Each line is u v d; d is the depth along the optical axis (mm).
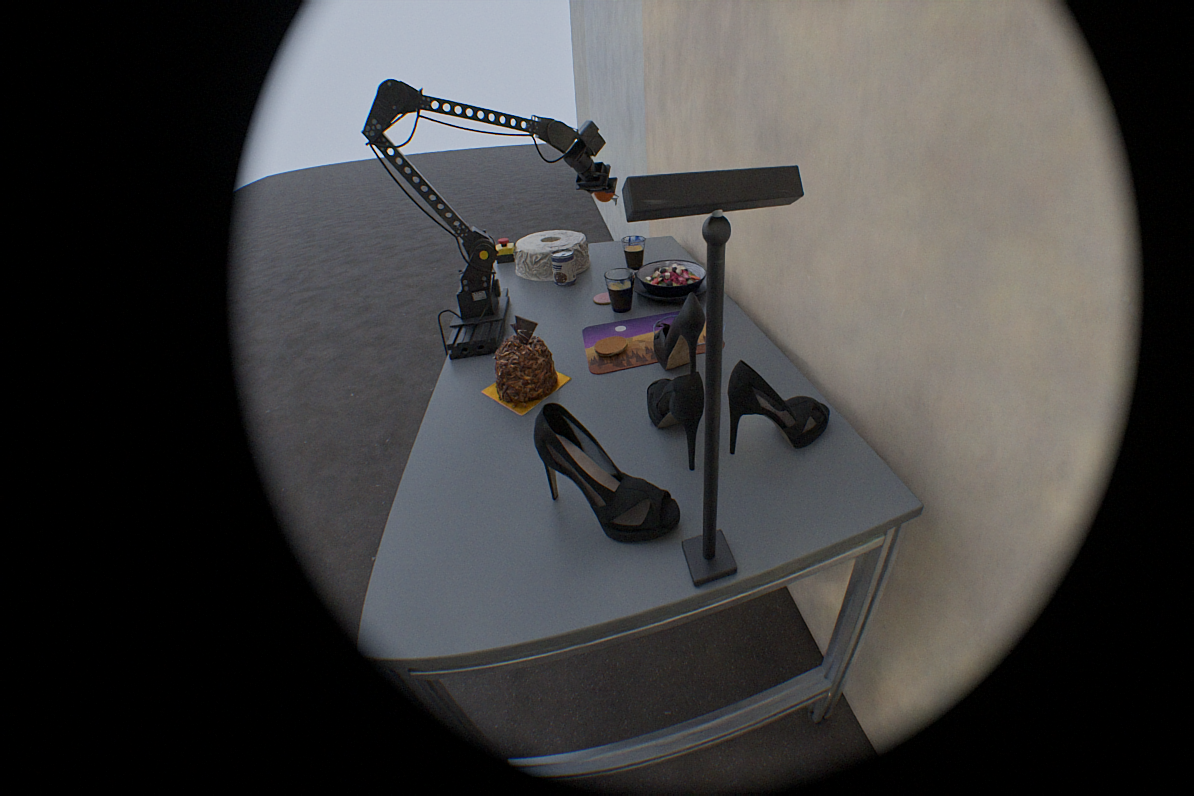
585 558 526
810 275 929
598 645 477
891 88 636
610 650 1045
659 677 985
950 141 545
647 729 871
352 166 14114
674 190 332
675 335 850
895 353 698
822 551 534
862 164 727
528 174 9461
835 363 872
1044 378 446
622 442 723
